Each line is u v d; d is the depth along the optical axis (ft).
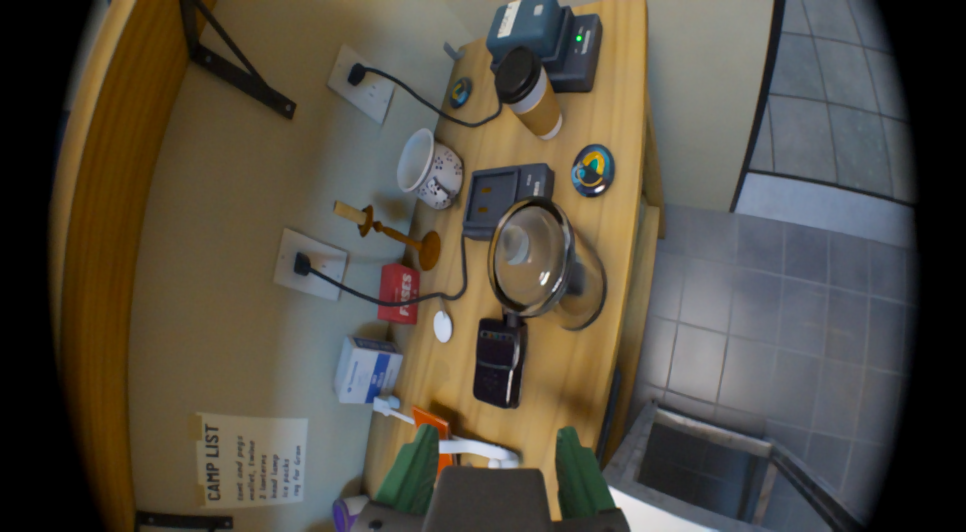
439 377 1.438
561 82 1.248
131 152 0.442
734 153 1.973
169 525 0.668
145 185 0.626
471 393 1.298
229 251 1.028
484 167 1.547
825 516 0.662
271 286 1.210
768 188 2.485
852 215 1.663
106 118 0.263
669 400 2.865
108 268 0.399
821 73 2.002
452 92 1.837
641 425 1.934
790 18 2.307
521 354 1.147
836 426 1.460
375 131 1.591
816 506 0.782
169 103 0.668
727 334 2.594
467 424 1.274
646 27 1.128
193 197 0.866
